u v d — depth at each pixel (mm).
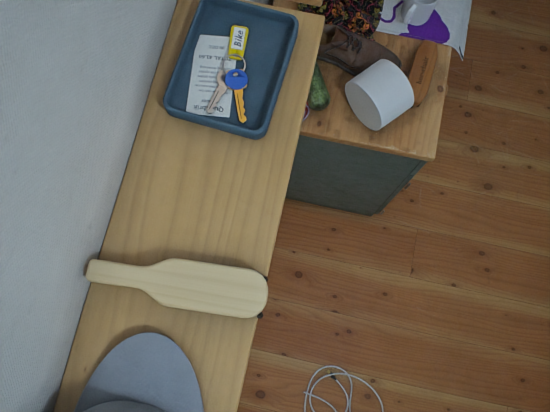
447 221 1883
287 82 584
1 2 300
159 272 496
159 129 572
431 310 1807
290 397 1741
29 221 388
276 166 561
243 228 544
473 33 2067
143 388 484
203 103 573
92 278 495
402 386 1747
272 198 552
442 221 1883
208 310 488
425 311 1806
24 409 441
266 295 491
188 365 497
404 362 1766
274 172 559
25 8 324
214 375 509
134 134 569
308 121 1188
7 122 333
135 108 555
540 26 2075
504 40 2059
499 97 1999
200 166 561
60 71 385
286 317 1804
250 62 585
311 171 1504
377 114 1082
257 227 544
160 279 494
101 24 435
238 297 490
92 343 517
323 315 1805
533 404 1728
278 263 1850
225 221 546
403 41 1236
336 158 1341
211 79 580
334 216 1890
